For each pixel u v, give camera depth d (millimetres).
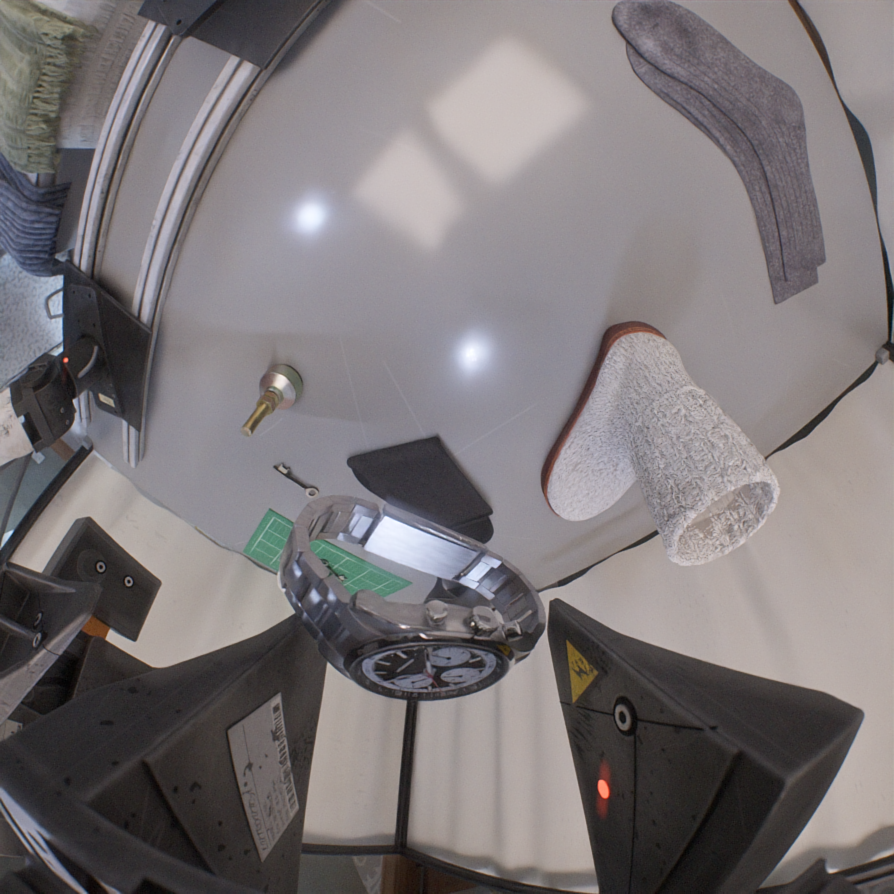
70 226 547
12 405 138
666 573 465
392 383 353
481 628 57
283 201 229
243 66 120
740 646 303
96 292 217
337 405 373
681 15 88
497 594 106
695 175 194
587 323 302
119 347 273
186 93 135
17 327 605
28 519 267
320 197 230
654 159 194
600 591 537
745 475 140
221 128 159
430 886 634
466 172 220
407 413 377
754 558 347
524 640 69
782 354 292
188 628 459
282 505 495
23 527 253
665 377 226
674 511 172
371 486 445
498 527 502
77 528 105
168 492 506
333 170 215
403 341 323
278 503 493
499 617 669
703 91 134
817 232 185
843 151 117
